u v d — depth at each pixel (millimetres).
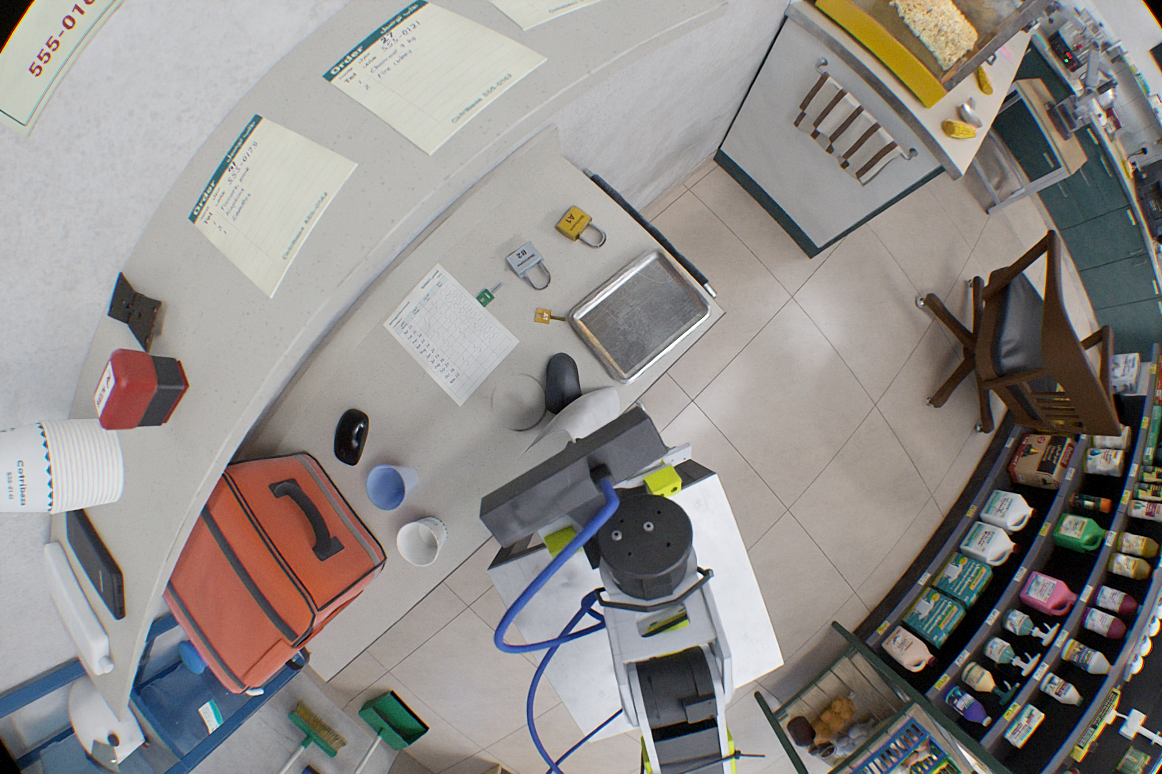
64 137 74
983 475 1476
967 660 919
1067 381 744
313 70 207
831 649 1546
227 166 205
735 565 702
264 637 434
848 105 789
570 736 1539
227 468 468
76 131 82
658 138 1004
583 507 272
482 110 206
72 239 133
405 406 703
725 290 1570
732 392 1564
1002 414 1563
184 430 203
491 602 1551
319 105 207
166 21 91
